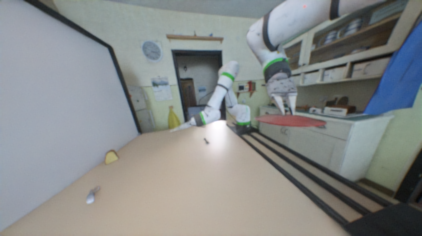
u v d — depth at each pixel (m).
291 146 1.557
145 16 1.527
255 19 1.910
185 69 3.320
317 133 1.193
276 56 0.417
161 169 0.581
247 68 2.109
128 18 1.491
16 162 0.426
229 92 1.024
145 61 1.656
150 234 0.315
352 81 1.186
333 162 1.098
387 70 0.757
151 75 1.723
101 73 0.823
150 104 1.829
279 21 0.311
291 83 0.387
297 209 0.342
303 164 0.529
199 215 0.346
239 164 0.564
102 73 0.832
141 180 0.517
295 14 0.283
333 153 1.085
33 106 0.479
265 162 0.563
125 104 1.035
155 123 1.932
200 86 3.604
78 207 0.426
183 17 1.636
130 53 1.587
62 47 0.617
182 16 1.630
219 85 0.791
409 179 1.008
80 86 0.661
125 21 1.491
